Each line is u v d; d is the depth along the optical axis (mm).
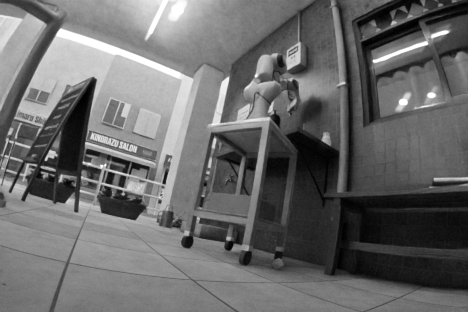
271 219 1256
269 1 2241
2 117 791
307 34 2079
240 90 3095
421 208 923
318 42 1910
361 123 1378
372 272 1070
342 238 1311
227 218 1057
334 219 1050
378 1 1306
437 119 905
